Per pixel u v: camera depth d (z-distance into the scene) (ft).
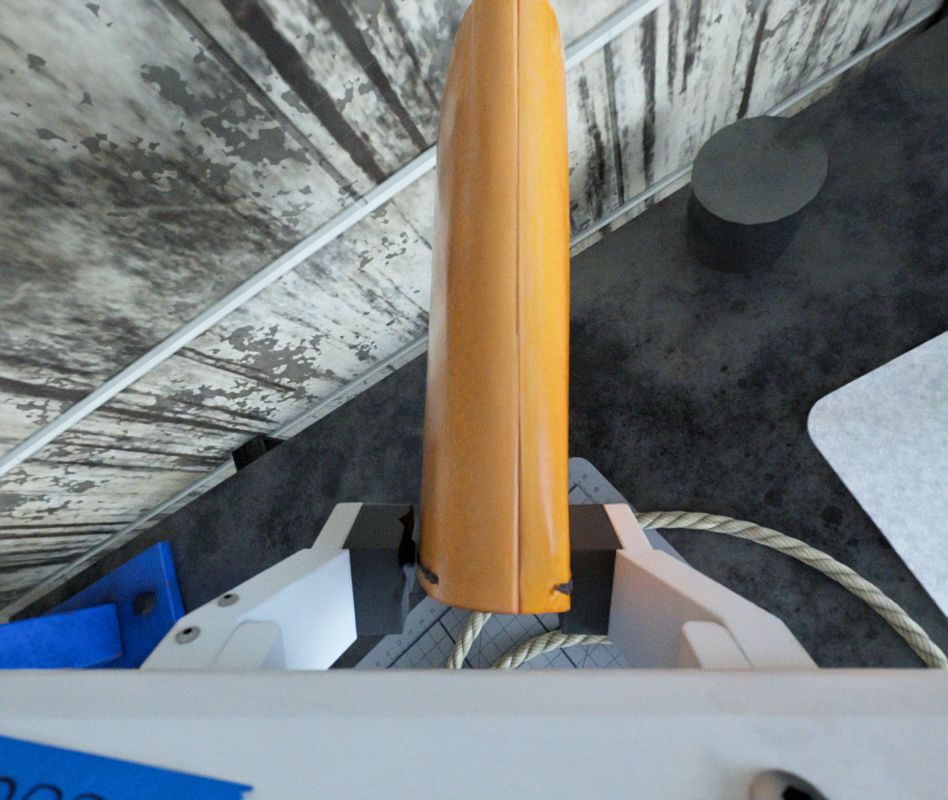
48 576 1.440
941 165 0.864
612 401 0.955
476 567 0.199
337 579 0.250
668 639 0.232
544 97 0.255
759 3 0.792
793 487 0.825
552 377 0.221
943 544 0.738
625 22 0.709
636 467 0.913
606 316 0.998
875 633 0.747
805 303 0.884
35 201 0.559
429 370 0.296
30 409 0.833
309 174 0.688
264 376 1.063
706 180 0.810
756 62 0.911
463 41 0.279
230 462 1.341
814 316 0.874
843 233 0.890
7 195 0.541
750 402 0.876
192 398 1.013
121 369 0.849
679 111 0.932
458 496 0.213
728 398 0.889
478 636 0.929
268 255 0.780
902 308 0.833
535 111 0.249
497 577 0.195
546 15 0.271
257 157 0.633
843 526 0.791
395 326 1.128
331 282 0.901
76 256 0.637
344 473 1.113
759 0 0.787
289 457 1.173
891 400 0.801
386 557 0.258
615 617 0.265
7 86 0.462
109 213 0.608
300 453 1.165
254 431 1.252
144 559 1.203
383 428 1.107
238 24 0.502
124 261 0.674
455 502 0.213
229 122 0.580
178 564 1.207
